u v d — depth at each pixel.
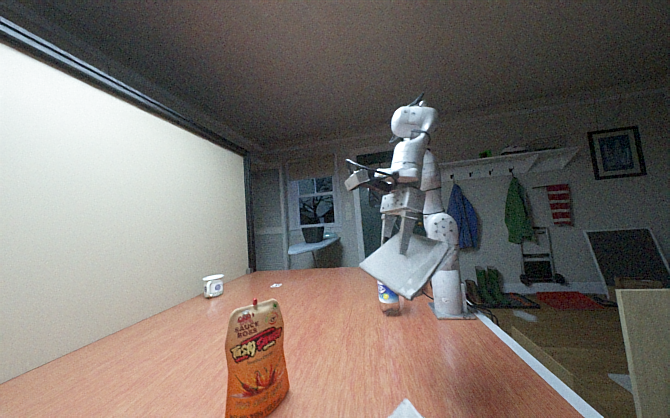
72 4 1.135
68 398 0.442
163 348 0.606
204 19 1.272
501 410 0.340
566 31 1.581
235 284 1.239
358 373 0.446
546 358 1.093
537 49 1.741
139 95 0.854
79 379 0.500
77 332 0.642
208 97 2.019
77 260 0.657
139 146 0.868
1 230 0.527
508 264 2.515
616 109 2.381
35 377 0.521
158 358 0.559
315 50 1.569
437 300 0.678
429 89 2.181
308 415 0.358
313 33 1.426
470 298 2.378
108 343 0.661
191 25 1.303
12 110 0.560
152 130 0.927
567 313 1.959
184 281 1.015
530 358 0.453
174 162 1.020
